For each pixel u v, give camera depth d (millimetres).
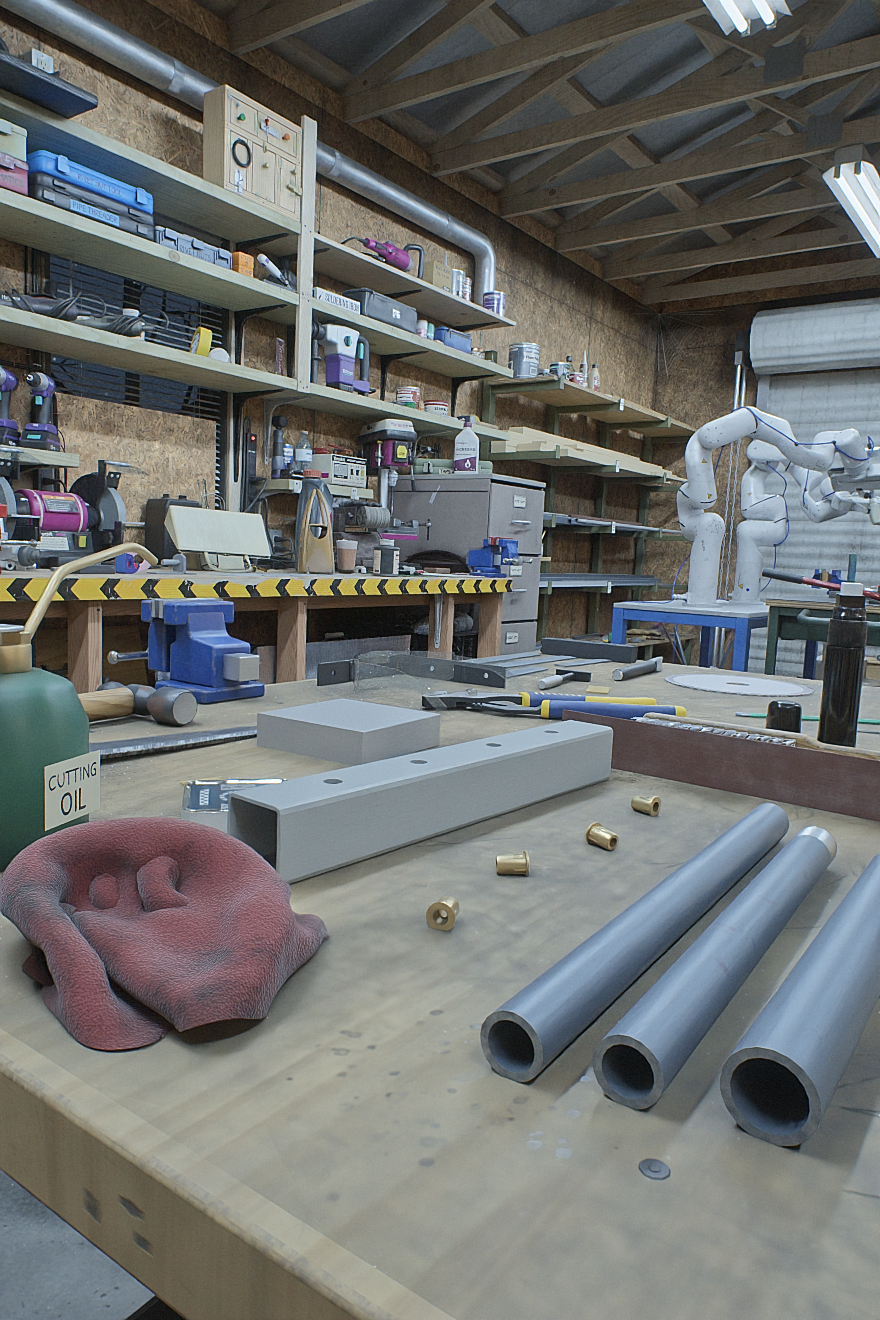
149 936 314
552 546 5585
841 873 465
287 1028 292
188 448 3297
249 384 3224
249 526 2880
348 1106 252
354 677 1058
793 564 6016
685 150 4790
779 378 5994
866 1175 233
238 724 775
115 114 2936
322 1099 255
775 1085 267
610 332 5897
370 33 3540
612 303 5876
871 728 897
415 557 4075
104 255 2784
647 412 5400
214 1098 253
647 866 462
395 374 4205
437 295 3990
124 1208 233
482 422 4388
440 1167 229
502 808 537
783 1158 239
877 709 1022
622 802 582
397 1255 200
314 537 2898
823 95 4352
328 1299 191
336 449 3719
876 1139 248
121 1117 243
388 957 346
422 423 4056
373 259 3580
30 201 2437
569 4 3605
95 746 626
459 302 4086
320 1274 194
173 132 3117
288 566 3475
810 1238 211
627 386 6186
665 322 6443
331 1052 279
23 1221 1269
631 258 5618
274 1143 235
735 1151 241
